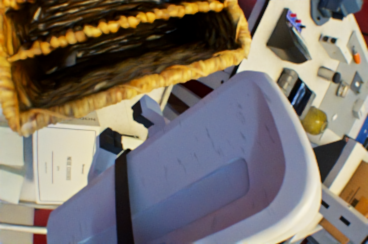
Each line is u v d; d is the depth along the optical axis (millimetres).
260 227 61
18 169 453
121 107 526
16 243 837
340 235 404
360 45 855
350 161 367
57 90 292
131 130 567
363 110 1086
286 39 527
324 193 340
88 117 429
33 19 332
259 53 584
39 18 339
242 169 85
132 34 450
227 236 65
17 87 237
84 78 311
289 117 75
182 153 102
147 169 111
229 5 304
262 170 76
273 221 60
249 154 83
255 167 79
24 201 493
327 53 739
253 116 88
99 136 170
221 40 353
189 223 88
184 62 309
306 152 66
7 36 224
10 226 466
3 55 203
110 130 172
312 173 62
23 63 256
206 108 105
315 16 606
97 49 440
